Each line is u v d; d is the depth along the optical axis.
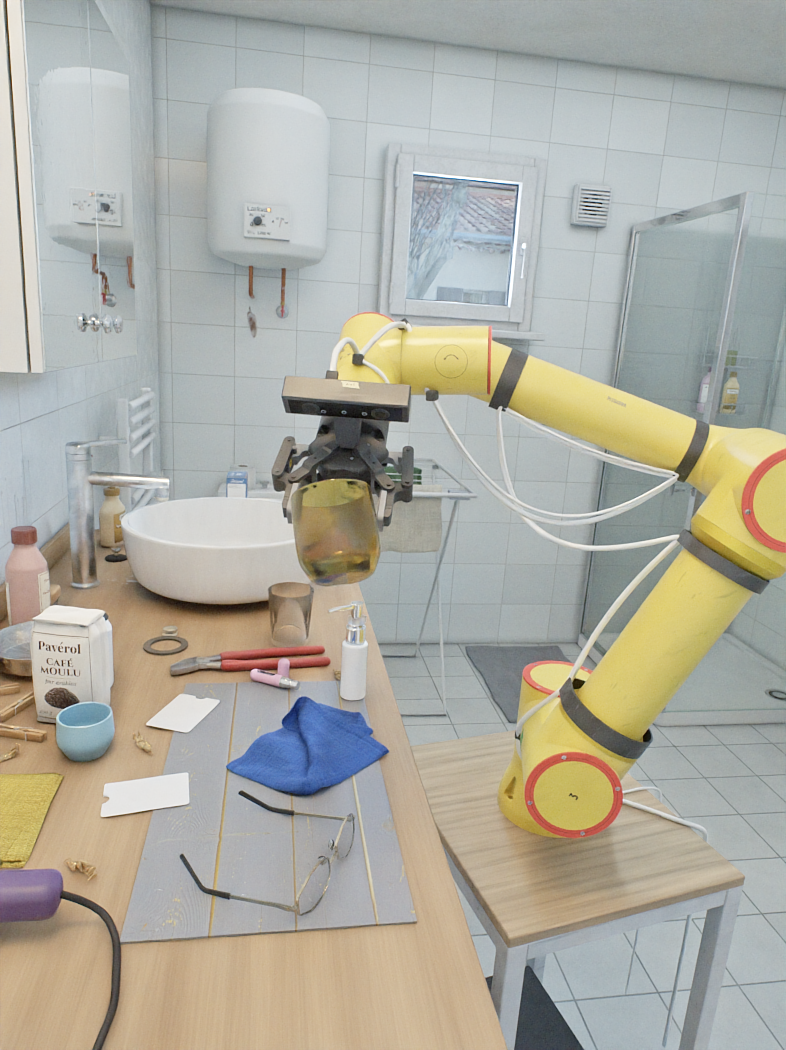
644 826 1.080
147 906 0.659
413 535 2.631
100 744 0.867
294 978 0.598
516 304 3.042
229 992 0.582
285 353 3.045
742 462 0.804
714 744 2.750
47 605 1.189
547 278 3.130
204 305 2.947
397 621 3.444
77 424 1.766
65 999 0.567
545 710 0.984
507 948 0.868
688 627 0.829
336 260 2.979
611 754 0.867
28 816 0.761
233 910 0.661
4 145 0.934
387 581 3.383
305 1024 0.559
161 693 1.044
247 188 2.463
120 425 1.923
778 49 2.688
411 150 2.844
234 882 0.694
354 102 2.837
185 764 0.875
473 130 2.930
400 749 0.940
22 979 0.582
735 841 2.206
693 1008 1.054
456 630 3.504
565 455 3.355
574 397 0.925
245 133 2.421
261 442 3.126
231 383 3.043
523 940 0.870
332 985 0.594
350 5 2.551
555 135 2.983
